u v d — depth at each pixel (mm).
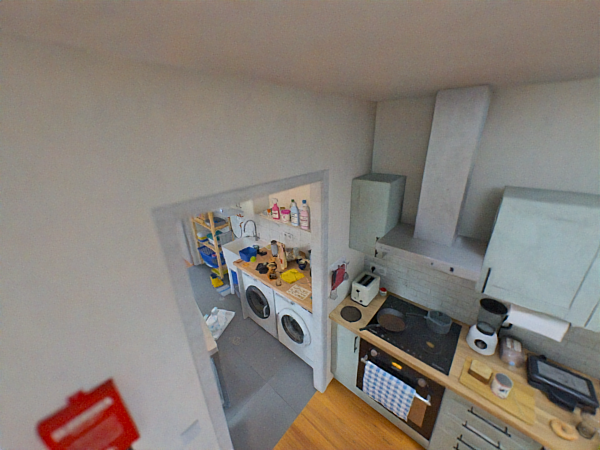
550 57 739
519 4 413
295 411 2075
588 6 427
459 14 444
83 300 677
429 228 1550
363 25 480
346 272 1941
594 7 431
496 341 1533
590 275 1057
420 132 1637
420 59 725
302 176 1283
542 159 1281
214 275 3771
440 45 607
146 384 878
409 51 648
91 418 722
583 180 1206
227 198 954
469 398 1330
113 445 792
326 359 2095
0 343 572
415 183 1761
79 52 565
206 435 1177
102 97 613
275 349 2673
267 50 611
